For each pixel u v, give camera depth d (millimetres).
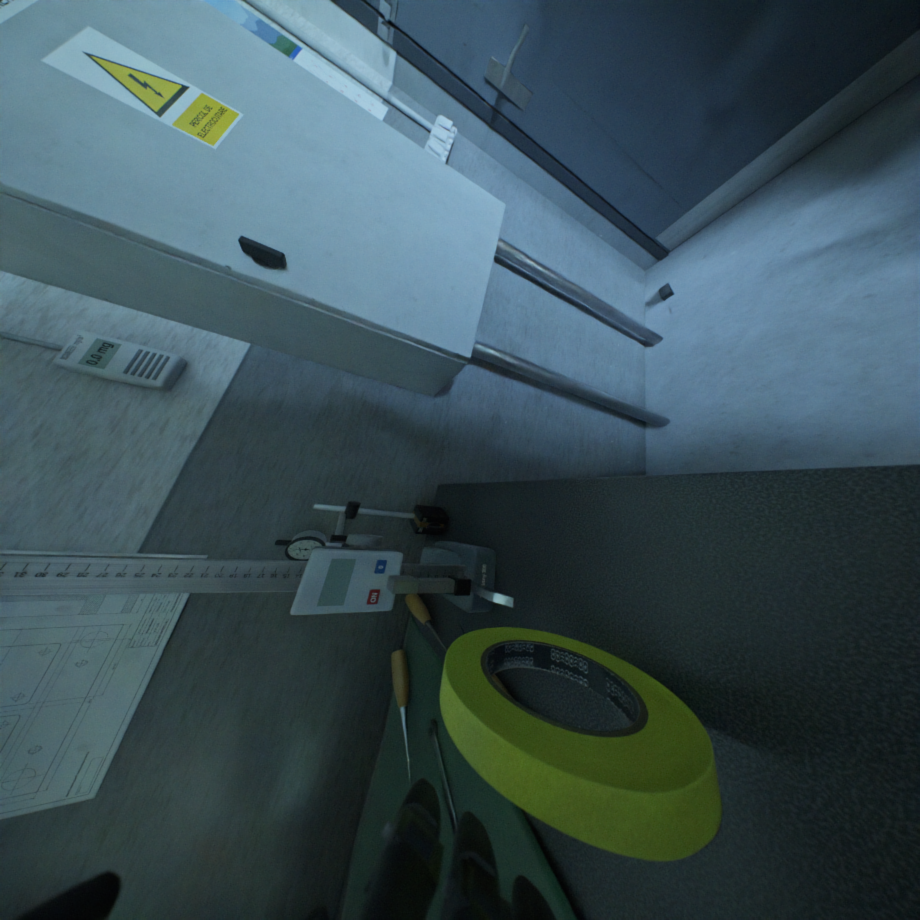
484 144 945
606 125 863
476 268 534
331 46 758
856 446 615
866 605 101
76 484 397
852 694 98
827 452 650
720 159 908
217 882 383
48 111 296
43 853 329
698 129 847
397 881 55
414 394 663
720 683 127
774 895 99
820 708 102
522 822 185
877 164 728
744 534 136
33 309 412
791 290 807
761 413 780
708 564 144
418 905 54
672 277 1189
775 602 120
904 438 565
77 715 357
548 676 207
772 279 858
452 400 707
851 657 100
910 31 648
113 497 411
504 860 191
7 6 298
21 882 319
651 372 1135
